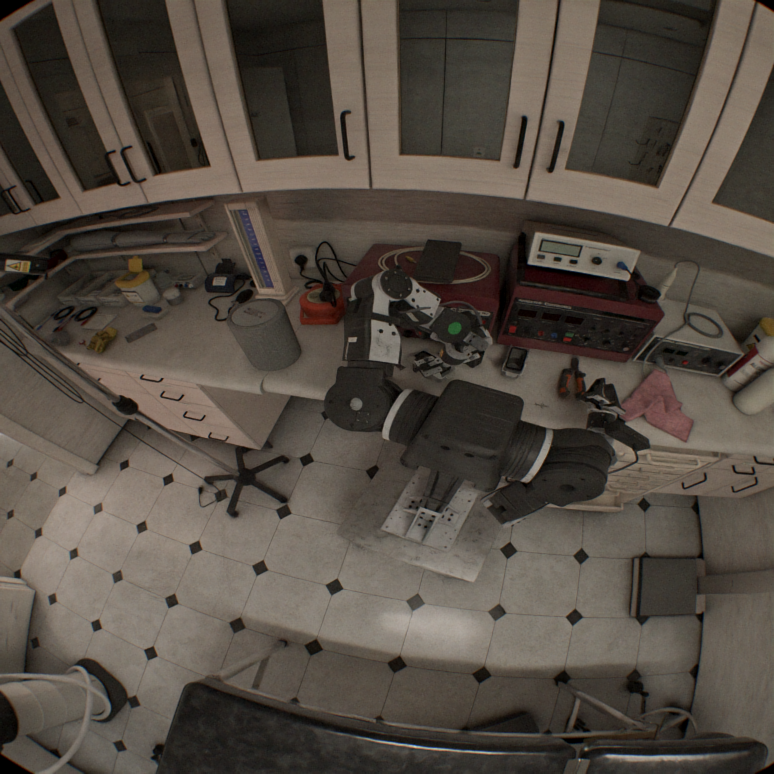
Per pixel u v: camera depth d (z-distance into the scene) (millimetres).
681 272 846
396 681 966
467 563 930
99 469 1605
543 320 836
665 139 416
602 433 618
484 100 446
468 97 448
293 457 1685
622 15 283
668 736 621
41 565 1182
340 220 968
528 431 431
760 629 686
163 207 932
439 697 910
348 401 484
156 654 974
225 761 357
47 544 1268
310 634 1105
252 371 910
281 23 387
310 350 960
